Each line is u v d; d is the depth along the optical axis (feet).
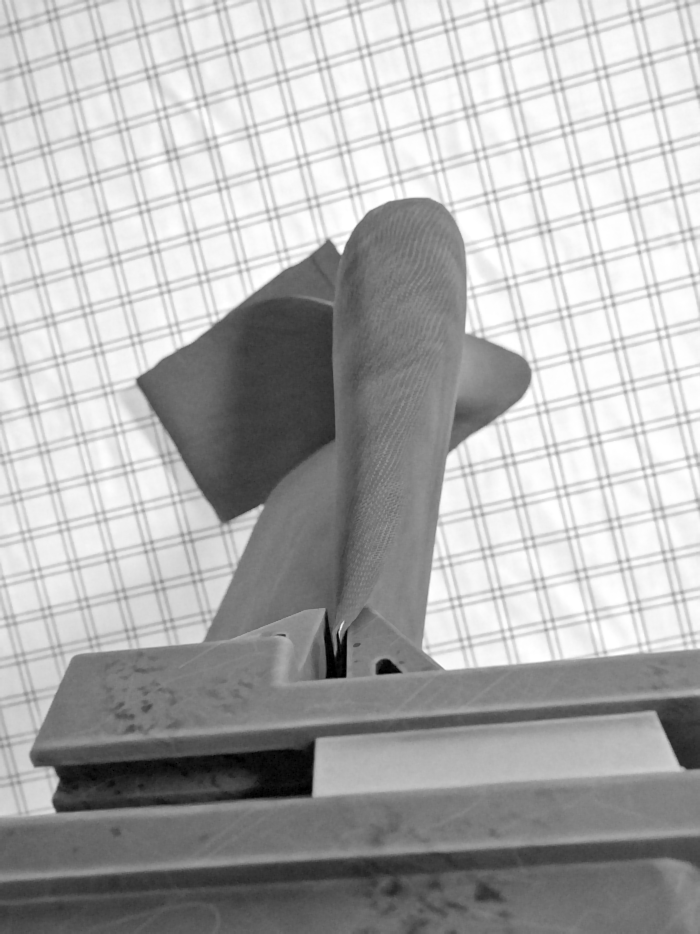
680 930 0.228
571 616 1.935
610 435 1.900
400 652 0.446
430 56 1.892
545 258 1.892
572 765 0.276
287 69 1.929
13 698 2.099
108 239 2.000
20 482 2.062
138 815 0.272
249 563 1.522
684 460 1.886
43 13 1.984
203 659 0.338
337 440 0.620
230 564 2.016
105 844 0.264
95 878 0.256
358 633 0.466
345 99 1.919
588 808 0.252
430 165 1.907
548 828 0.248
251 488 1.964
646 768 0.271
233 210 1.963
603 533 1.915
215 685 0.323
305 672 0.376
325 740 0.301
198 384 1.947
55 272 2.020
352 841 0.253
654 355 1.879
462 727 0.297
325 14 1.912
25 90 2.000
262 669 0.328
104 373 2.022
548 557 1.932
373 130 1.916
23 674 2.093
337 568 0.515
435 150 1.904
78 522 2.052
